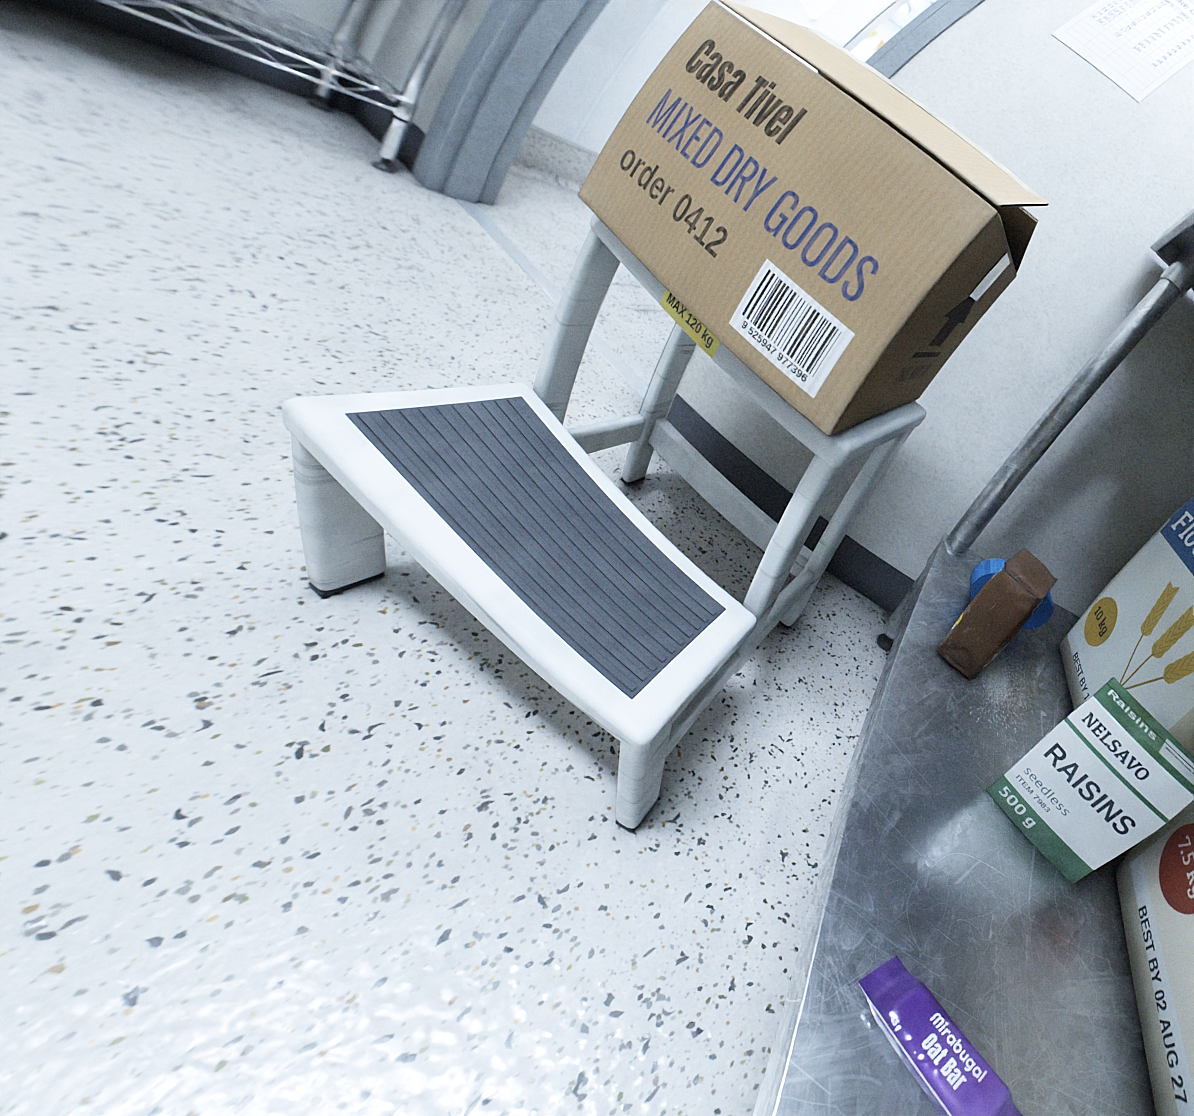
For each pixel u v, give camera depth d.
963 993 0.134
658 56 0.539
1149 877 0.269
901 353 0.311
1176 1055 0.126
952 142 0.288
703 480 0.447
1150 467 0.795
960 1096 0.073
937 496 0.710
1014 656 0.526
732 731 0.322
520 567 0.122
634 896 0.121
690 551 0.446
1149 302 0.606
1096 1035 0.142
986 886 0.220
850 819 0.199
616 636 0.167
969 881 0.216
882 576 0.718
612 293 0.562
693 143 0.177
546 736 0.141
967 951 0.163
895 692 0.333
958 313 0.390
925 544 0.728
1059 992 0.164
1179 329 0.735
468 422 0.117
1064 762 0.294
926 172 0.243
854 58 0.262
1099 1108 0.095
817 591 0.628
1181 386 0.766
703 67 0.156
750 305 0.233
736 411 0.567
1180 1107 0.096
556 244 0.436
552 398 0.210
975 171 0.275
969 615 0.416
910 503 0.701
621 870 0.126
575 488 0.193
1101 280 0.679
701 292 0.216
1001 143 0.569
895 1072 0.075
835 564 0.687
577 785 0.141
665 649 0.199
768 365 0.249
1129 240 0.670
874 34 3.025
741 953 0.147
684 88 0.157
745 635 0.285
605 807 0.149
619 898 0.111
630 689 0.154
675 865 0.164
